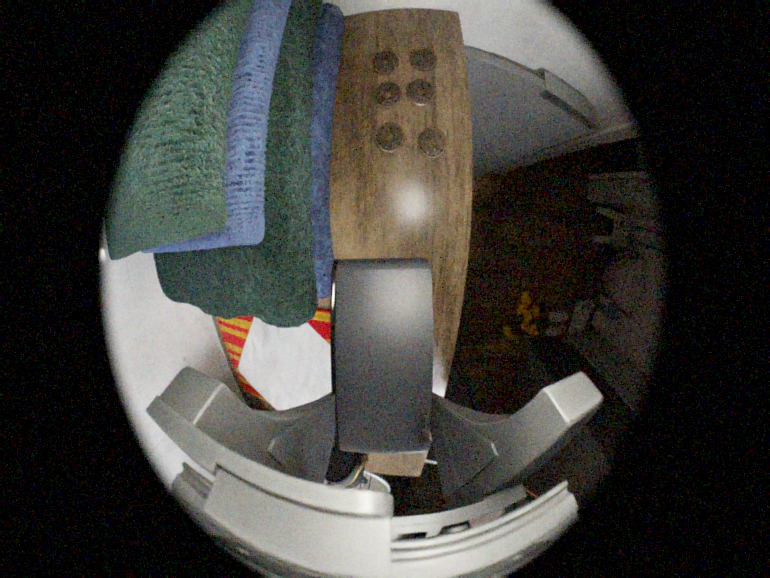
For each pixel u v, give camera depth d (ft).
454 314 0.743
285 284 0.408
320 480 0.224
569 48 0.271
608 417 1.215
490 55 0.543
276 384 1.020
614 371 1.884
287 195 0.369
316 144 0.489
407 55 0.486
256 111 0.242
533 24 0.280
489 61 0.557
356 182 0.655
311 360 0.895
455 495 0.182
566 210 2.886
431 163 0.603
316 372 0.915
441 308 0.743
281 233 0.373
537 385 3.025
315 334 0.841
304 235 0.437
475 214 3.307
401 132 0.581
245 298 0.428
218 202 0.213
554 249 3.177
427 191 0.632
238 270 0.397
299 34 0.255
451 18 0.395
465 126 0.545
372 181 0.647
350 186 0.661
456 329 0.760
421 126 0.570
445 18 0.400
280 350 0.916
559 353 3.126
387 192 0.652
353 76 0.535
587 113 0.479
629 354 1.879
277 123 0.303
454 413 0.240
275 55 0.229
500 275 3.543
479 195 3.197
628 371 1.619
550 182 2.818
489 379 4.292
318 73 0.419
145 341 0.439
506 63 0.538
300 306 0.457
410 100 0.540
